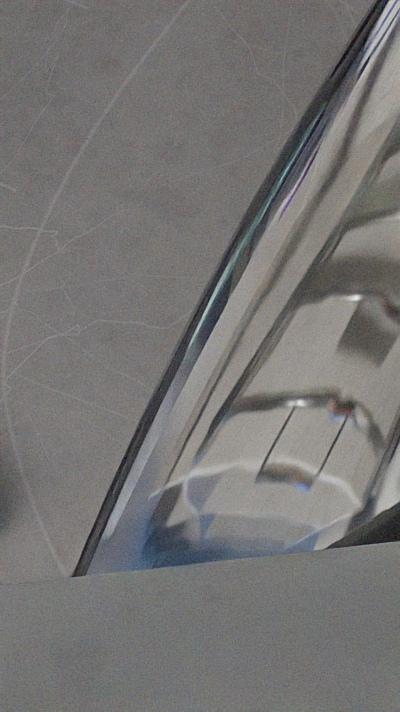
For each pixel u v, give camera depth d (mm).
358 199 108
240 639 64
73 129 314
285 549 101
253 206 115
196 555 102
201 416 105
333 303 105
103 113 312
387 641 61
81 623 69
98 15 318
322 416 103
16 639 67
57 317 305
